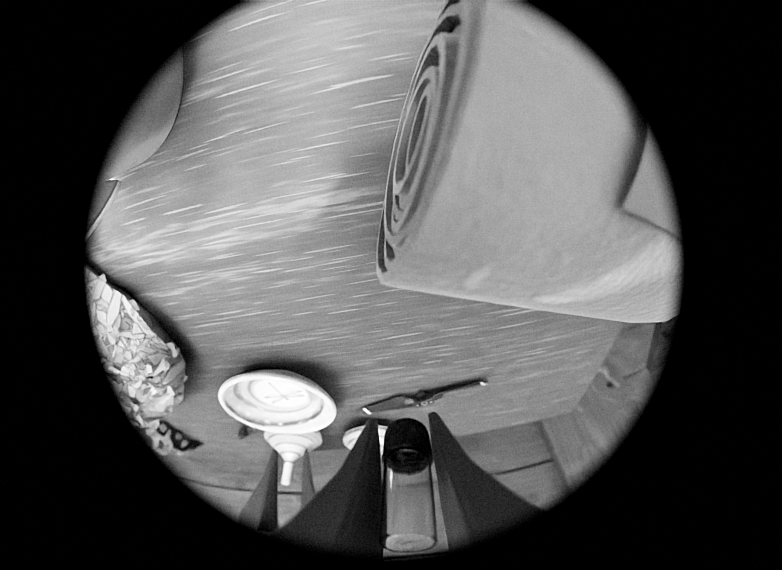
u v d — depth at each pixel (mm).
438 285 66
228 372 210
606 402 495
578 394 266
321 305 172
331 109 110
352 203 134
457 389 224
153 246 141
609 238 51
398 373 218
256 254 148
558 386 250
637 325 655
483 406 260
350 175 126
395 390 232
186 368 207
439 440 66
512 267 56
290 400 221
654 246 52
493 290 67
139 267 149
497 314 184
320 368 209
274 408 227
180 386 191
